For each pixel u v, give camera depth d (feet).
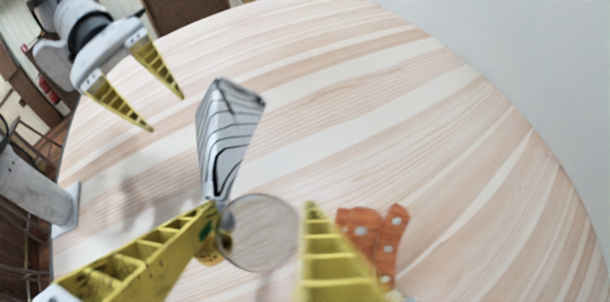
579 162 0.676
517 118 1.174
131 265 0.181
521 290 0.565
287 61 1.688
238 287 0.841
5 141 0.546
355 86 1.460
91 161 1.338
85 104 1.847
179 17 7.224
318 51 1.735
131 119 0.528
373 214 0.622
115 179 1.219
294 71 1.606
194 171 1.201
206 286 0.845
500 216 0.835
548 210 0.745
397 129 1.230
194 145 1.307
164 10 6.673
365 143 1.198
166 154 1.291
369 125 1.264
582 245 0.480
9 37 2.666
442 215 0.915
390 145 1.174
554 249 0.595
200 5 7.293
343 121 1.298
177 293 0.821
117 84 1.919
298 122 1.325
